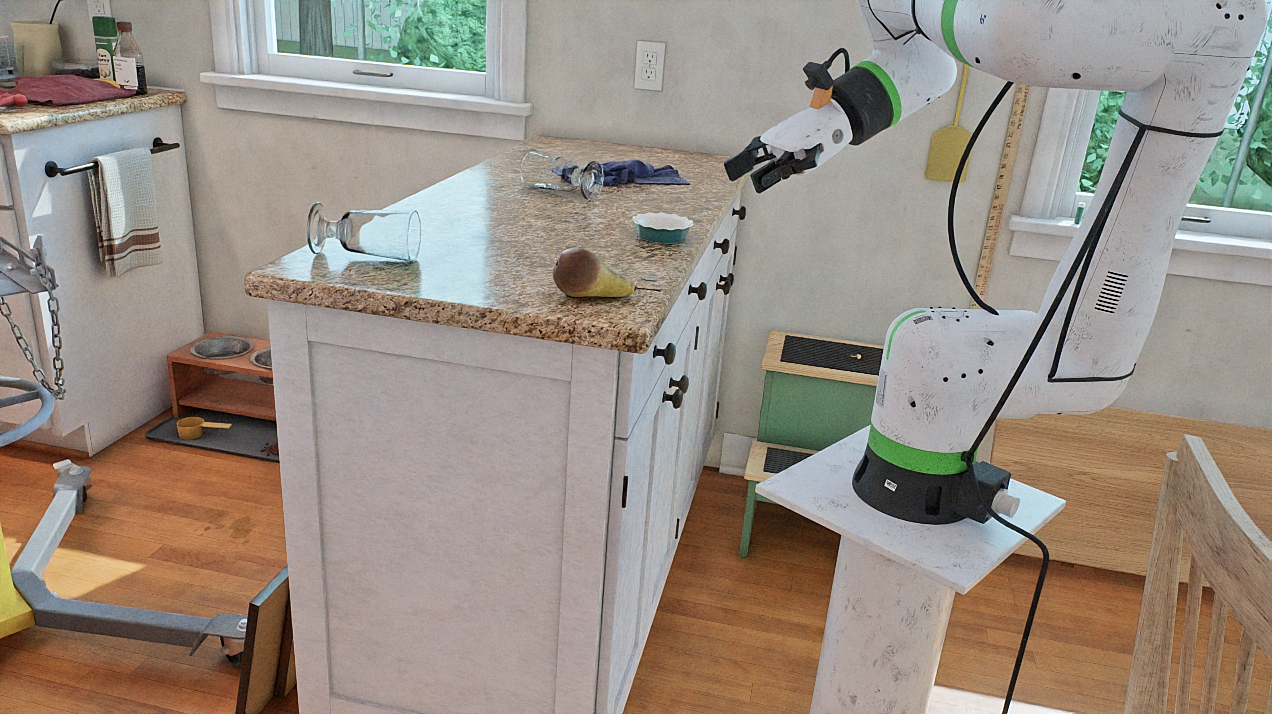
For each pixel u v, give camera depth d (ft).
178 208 9.256
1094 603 7.527
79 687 5.976
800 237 8.213
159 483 8.245
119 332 8.712
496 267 4.736
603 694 4.967
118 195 8.128
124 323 8.758
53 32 8.808
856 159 7.882
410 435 4.612
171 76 8.998
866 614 4.155
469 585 4.855
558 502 4.559
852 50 7.594
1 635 6.069
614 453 4.447
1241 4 3.146
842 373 7.562
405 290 4.327
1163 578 3.787
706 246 5.622
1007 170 7.627
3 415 8.199
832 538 8.148
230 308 9.771
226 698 5.973
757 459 7.687
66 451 8.564
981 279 7.969
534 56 8.173
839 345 8.122
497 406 4.447
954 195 3.863
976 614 7.292
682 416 6.451
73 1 8.950
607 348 4.120
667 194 6.516
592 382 4.263
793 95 7.814
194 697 5.963
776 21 7.644
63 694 5.913
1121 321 3.669
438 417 4.540
